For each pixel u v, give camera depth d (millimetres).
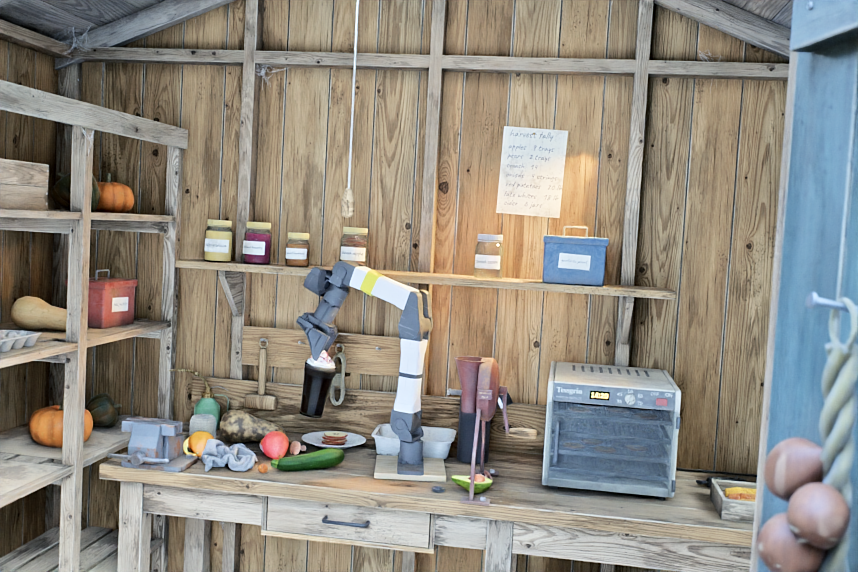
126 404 3077
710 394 2767
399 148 2882
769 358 901
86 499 3118
